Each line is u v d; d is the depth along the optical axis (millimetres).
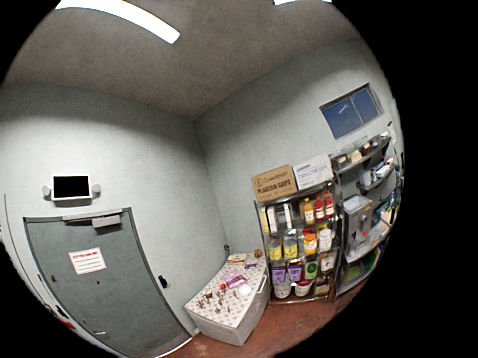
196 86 1430
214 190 1931
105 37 467
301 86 1008
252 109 1515
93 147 823
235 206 1678
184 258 1067
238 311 474
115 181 899
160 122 1587
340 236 518
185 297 804
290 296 600
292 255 742
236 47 906
